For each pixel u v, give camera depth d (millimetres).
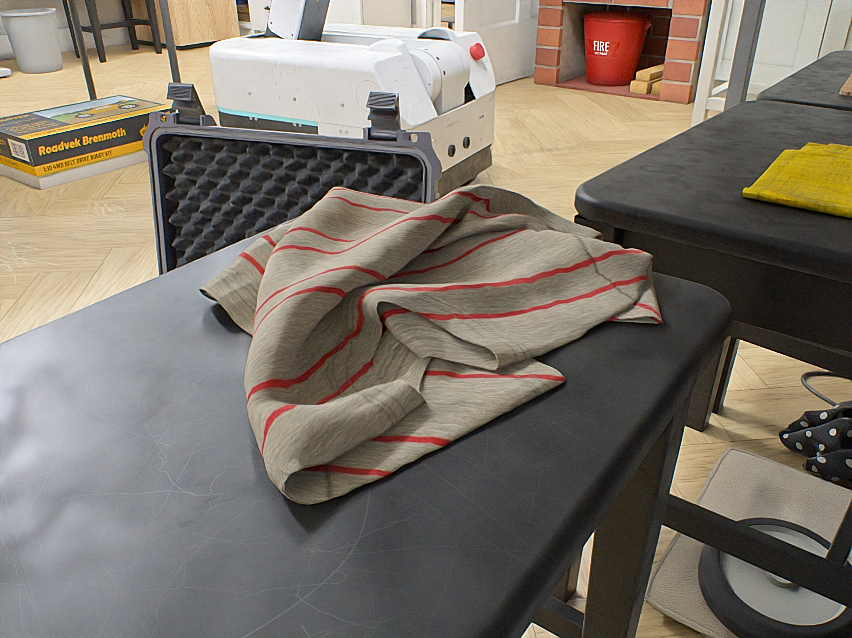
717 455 969
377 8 3775
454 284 377
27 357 353
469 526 252
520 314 376
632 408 311
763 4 1258
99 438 297
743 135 693
